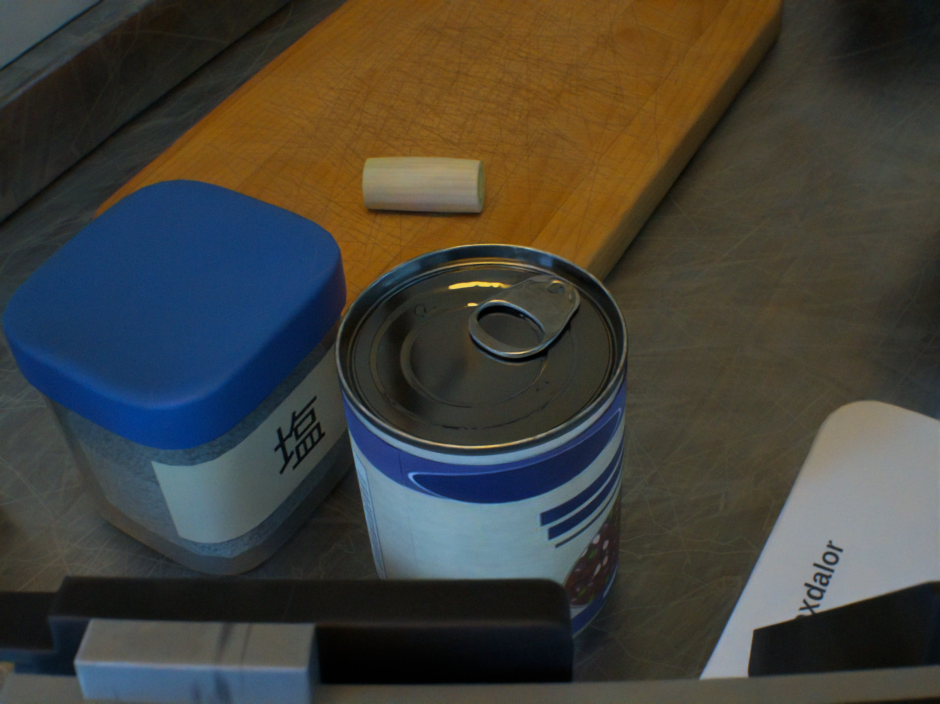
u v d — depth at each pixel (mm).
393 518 330
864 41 598
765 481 407
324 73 565
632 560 389
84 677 113
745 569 383
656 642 367
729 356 449
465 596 120
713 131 549
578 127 519
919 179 516
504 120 526
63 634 119
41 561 404
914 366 438
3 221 542
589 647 367
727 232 498
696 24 575
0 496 426
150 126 586
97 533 411
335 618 118
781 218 502
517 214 480
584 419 301
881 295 466
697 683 115
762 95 567
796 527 370
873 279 473
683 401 435
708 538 392
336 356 321
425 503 315
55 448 440
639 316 467
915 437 391
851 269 478
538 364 321
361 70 564
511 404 312
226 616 118
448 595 121
